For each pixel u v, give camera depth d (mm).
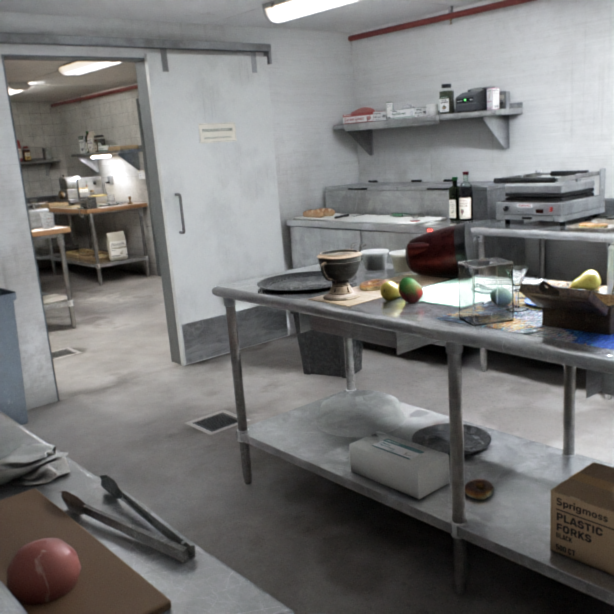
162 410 4159
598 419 3591
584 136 4380
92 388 4652
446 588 2340
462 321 2125
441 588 2342
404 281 2385
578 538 1991
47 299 6355
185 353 4957
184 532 2803
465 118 4962
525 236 3958
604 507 1913
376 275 2947
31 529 1070
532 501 2349
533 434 3470
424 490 2425
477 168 5009
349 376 3493
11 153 4084
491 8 4533
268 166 5215
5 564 981
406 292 2377
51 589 883
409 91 5317
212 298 5045
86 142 9139
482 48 4783
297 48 5312
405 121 4987
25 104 9727
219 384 4549
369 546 2614
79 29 4245
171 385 4598
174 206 4754
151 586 907
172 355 5101
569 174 4322
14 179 4113
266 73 5098
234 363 3028
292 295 2672
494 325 2056
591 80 4276
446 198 4690
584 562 1992
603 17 4148
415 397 4076
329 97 5576
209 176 4900
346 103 5699
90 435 3860
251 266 5232
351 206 5369
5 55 3992
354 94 5738
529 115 4627
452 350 2103
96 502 1168
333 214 5225
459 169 5125
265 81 5101
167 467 3396
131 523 1093
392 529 2717
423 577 2407
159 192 4763
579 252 4563
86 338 5971
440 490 2465
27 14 4043
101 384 4721
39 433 3941
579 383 4110
